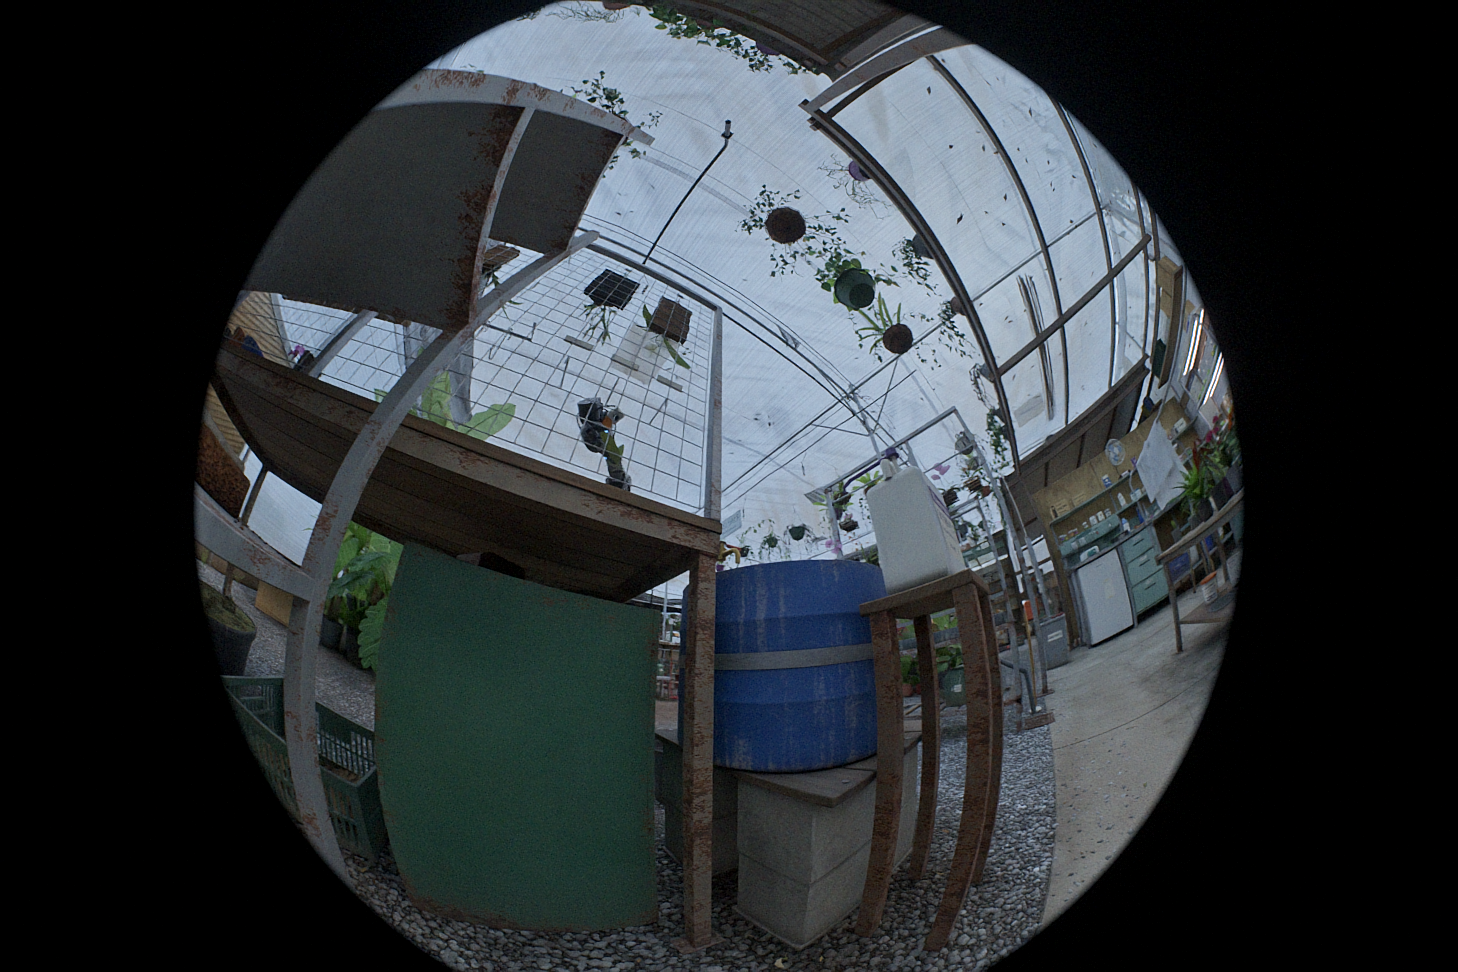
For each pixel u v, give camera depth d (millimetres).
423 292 220
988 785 163
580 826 260
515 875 139
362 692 576
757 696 444
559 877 177
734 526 4430
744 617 523
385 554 1030
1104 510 1412
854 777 305
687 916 172
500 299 356
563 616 422
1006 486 2575
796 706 416
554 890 153
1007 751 567
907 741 404
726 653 511
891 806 248
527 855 179
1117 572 958
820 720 399
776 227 1134
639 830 302
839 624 484
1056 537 2001
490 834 169
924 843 249
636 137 310
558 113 100
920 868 208
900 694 350
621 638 463
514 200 341
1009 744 610
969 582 307
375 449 184
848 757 362
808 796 280
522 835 199
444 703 244
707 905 189
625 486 1004
